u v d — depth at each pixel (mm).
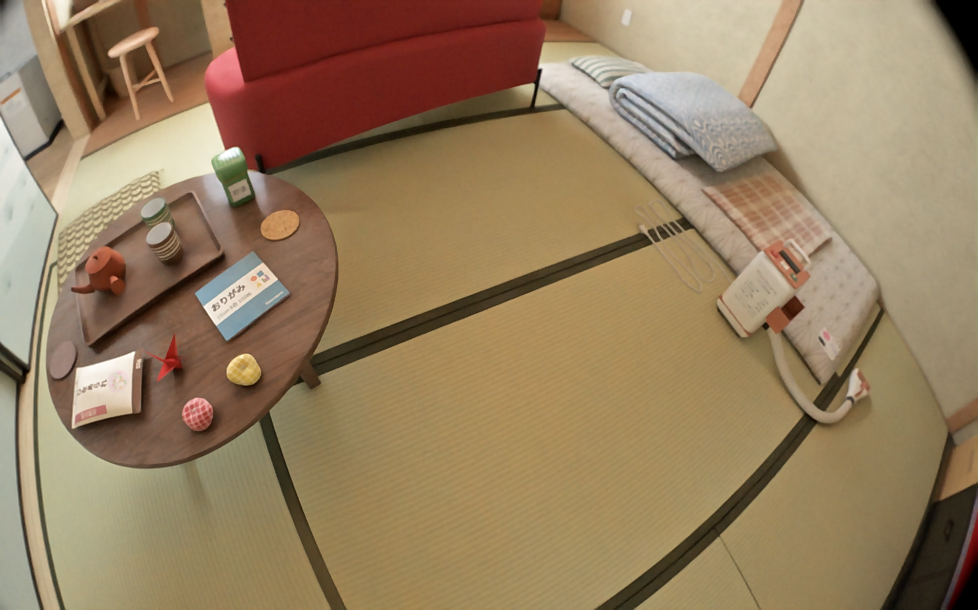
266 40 888
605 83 1876
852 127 1276
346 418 956
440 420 979
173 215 811
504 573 798
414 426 965
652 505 900
